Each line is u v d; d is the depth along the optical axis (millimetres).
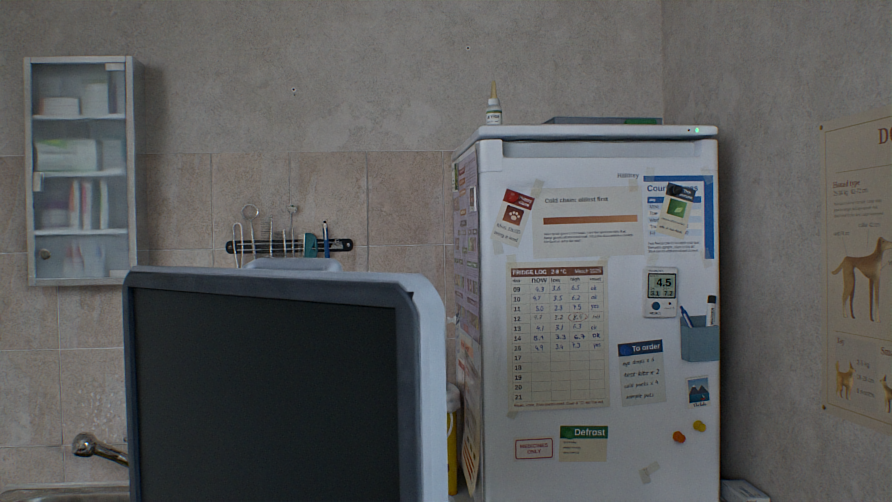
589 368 1565
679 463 1591
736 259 1716
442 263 2056
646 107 2113
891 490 1198
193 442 814
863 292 1265
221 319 762
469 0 2057
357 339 610
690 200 1579
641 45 2108
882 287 1216
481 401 1612
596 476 1573
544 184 1549
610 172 1562
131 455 920
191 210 1985
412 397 559
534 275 1550
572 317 1559
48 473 1961
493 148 1537
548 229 1551
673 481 1590
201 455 802
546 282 1552
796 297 1474
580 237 1557
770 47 1545
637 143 1604
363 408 607
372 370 598
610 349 1570
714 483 1600
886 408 1209
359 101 2032
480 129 1545
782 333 1527
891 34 1178
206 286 772
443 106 2055
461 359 1918
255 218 2003
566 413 1563
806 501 1444
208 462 792
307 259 768
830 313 1360
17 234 1941
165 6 1975
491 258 1541
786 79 1489
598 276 1564
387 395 586
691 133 1582
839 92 1320
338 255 2027
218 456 776
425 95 2050
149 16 1972
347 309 618
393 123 2043
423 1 2044
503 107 2072
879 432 1229
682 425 1590
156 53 1975
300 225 2016
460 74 2058
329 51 2021
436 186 2050
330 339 635
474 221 1642
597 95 2098
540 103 2082
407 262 2047
